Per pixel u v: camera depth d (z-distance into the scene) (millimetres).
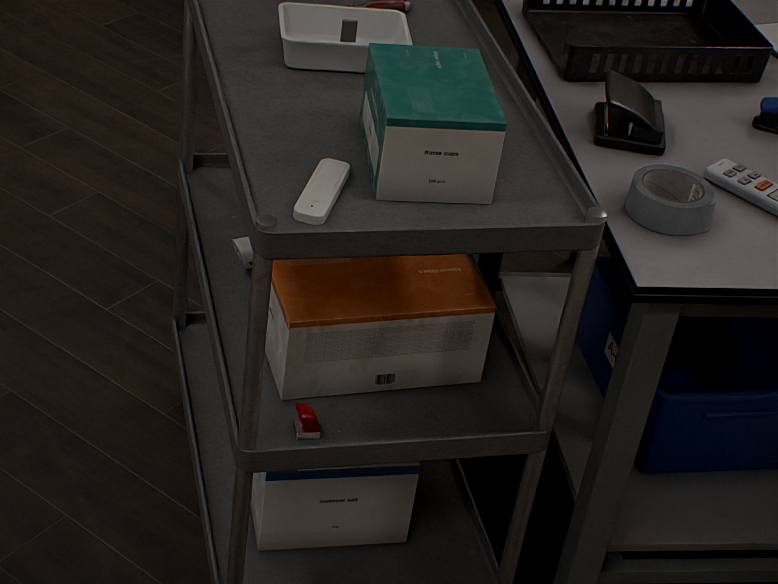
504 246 1699
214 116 3564
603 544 2087
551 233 1703
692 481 2309
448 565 2195
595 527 2061
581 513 2064
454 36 2150
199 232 2247
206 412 2418
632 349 1865
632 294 1756
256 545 2181
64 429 2559
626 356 1887
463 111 1701
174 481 2484
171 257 3038
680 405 2221
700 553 2500
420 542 2228
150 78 3685
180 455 2539
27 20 3865
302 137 1841
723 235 1864
